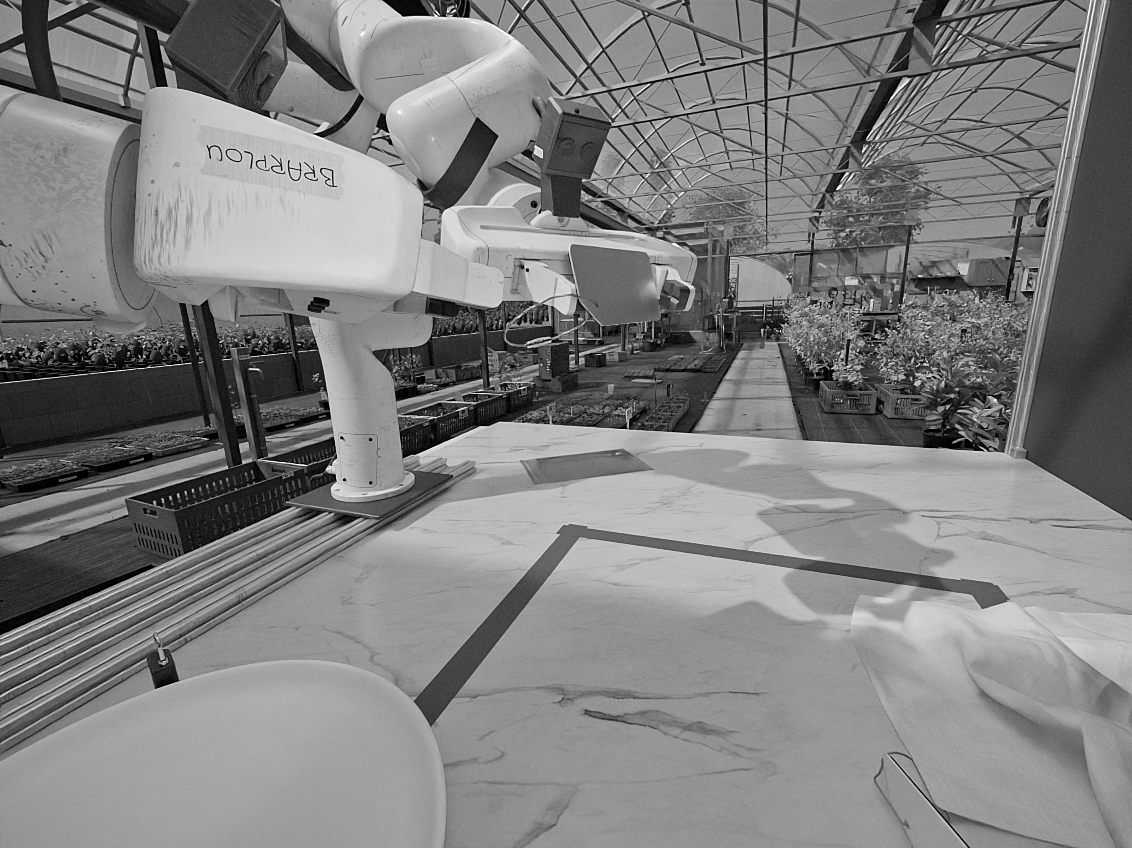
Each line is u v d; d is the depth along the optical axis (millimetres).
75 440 4388
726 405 5032
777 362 8489
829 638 436
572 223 370
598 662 415
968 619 402
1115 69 721
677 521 681
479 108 381
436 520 709
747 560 571
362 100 595
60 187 154
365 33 443
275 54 202
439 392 6413
